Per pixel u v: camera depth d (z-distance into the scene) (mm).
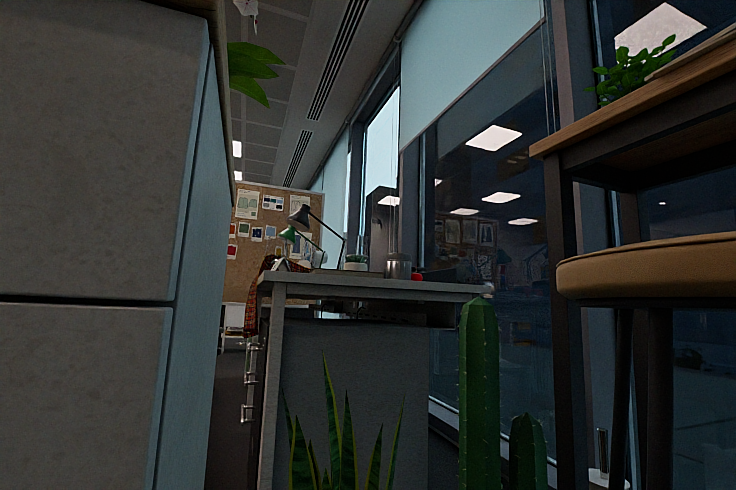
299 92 3476
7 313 125
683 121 503
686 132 616
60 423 126
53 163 137
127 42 153
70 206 137
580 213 1091
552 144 700
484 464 489
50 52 142
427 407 999
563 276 382
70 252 135
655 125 540
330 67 3104
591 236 1091
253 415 1105
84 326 133
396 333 997
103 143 144
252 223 3303
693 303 261
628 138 579
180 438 210
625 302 310
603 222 1122
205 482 1162
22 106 136
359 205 3768
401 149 2427
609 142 611
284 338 884
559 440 641
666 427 277
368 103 3540
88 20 149
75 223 137
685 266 253
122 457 131
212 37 183
